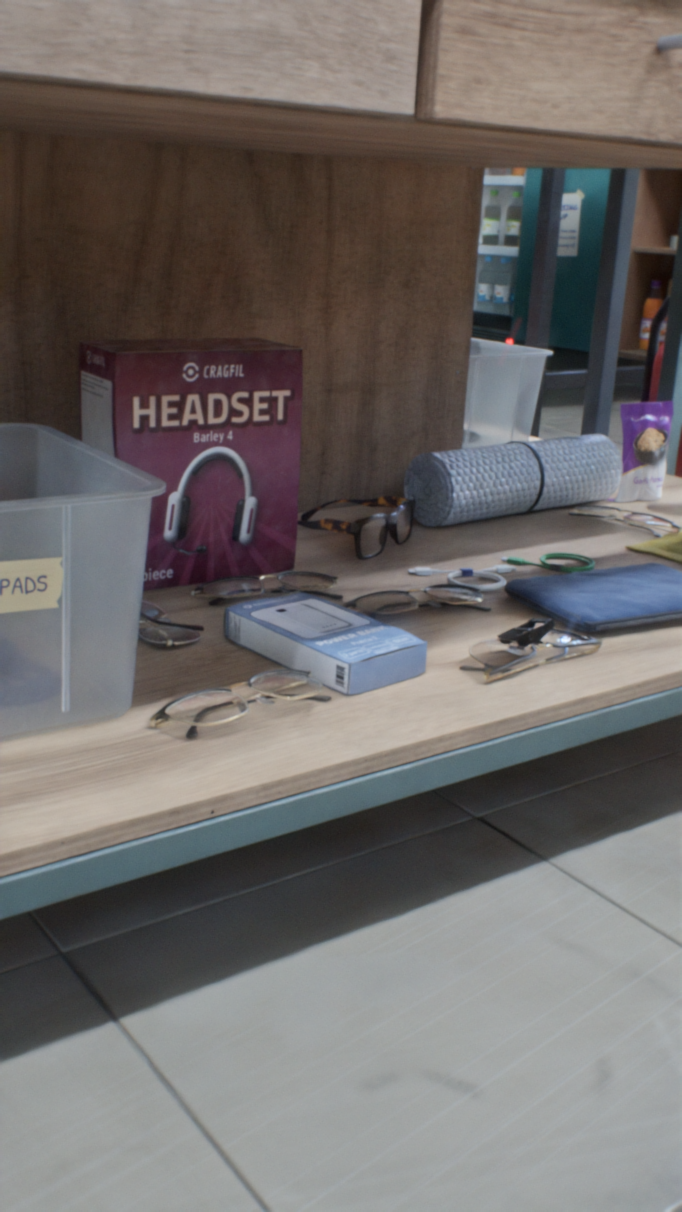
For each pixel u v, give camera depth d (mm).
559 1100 750
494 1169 693
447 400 1566
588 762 1218
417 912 943
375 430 1511
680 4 789
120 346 1092
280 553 1201
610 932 929
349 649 927
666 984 869
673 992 860
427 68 703
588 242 4006
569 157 1034
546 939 916
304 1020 812
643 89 791
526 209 4214
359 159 1386
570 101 758
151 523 1114
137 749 809
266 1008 822
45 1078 747
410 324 1496
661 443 1584
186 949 882
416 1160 697
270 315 1376
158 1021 804
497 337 4581
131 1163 685
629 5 764
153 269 1277
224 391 1115
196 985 842
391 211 1432
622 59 773
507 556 1309
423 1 713
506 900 966
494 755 889
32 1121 712
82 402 1128
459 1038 801
